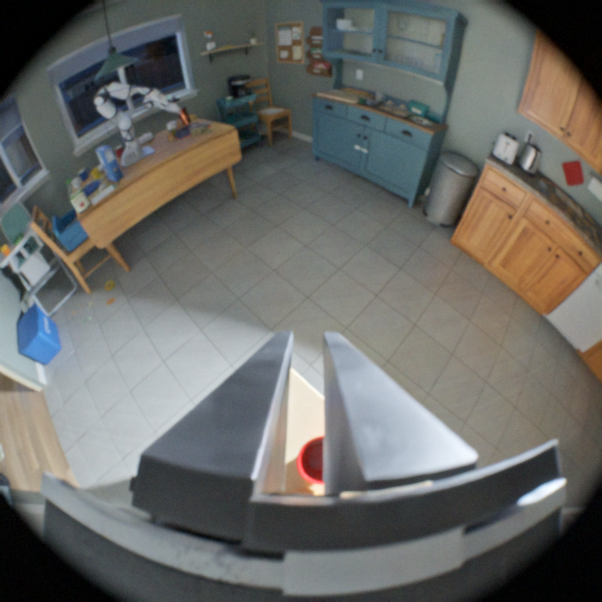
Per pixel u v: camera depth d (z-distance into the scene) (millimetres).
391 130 1833
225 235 2112
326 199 2352
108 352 1524
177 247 2061
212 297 1772
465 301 1710
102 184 1380
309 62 2165
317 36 1807
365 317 1666
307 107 2714
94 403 1303
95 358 1491
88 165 1824
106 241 1521
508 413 1214
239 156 1999
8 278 1388
